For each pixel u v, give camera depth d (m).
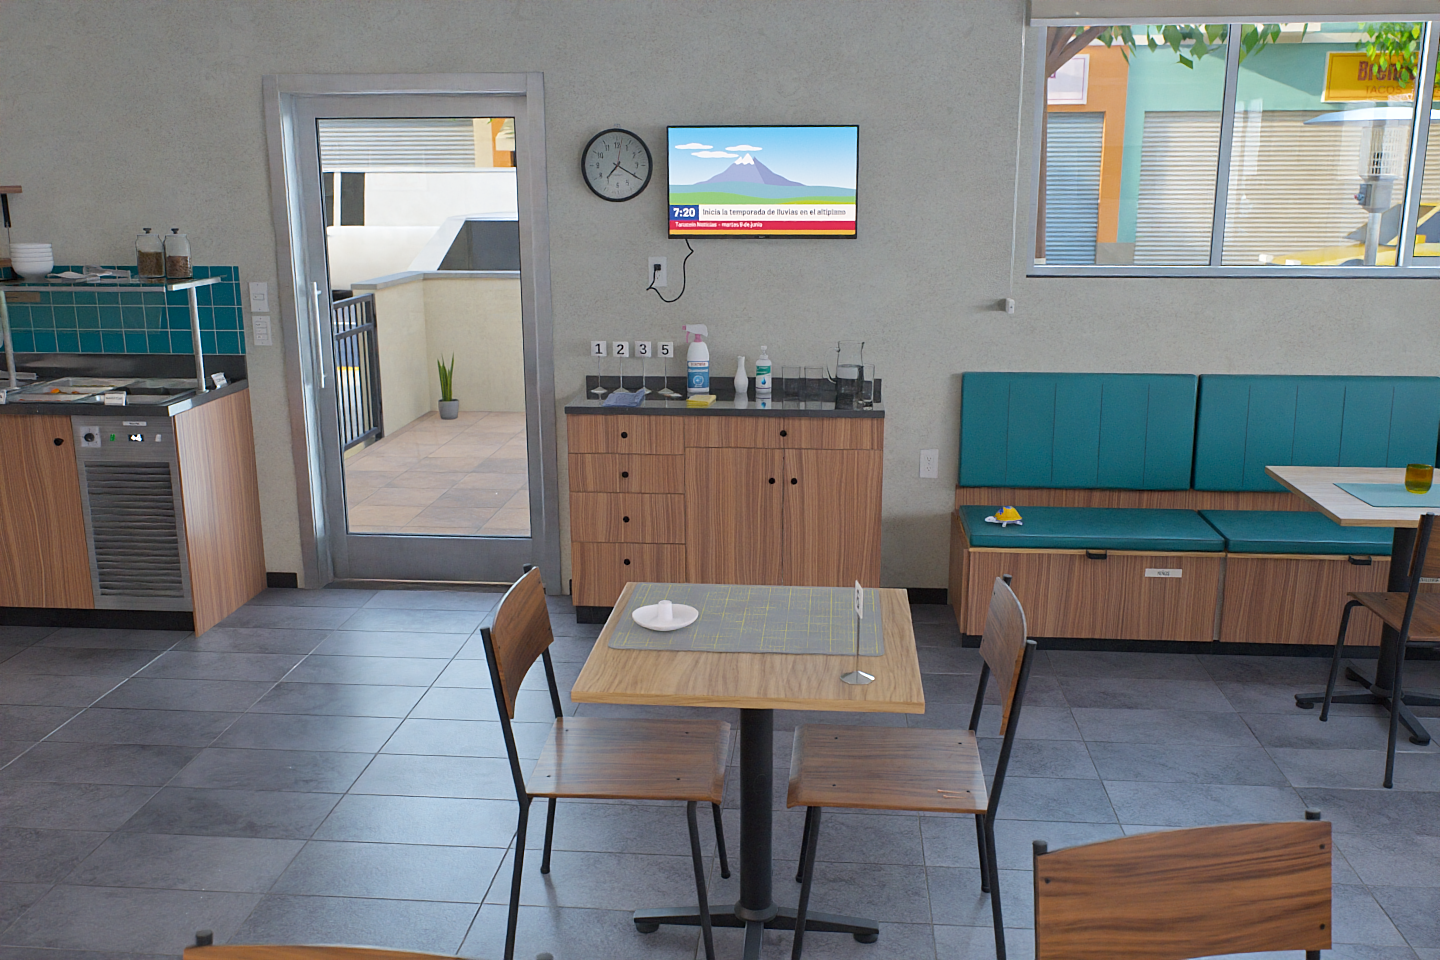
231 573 5.220
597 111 4.967
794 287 5.061
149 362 5.341
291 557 5.516
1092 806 3.617
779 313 5.090
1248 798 3.660
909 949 2.954
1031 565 4.678
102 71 5.095
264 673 4.596
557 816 3.569
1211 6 4.651
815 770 2.859
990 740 4.038
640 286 5.112
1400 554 4.115
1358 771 3.823
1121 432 5.020
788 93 4.890
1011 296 4.923
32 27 5.078
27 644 4.886
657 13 4.863
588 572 4.968
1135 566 4.646
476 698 4.372
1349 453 4.960
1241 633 4.671
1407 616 3.636
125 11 5.032
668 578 4.946
